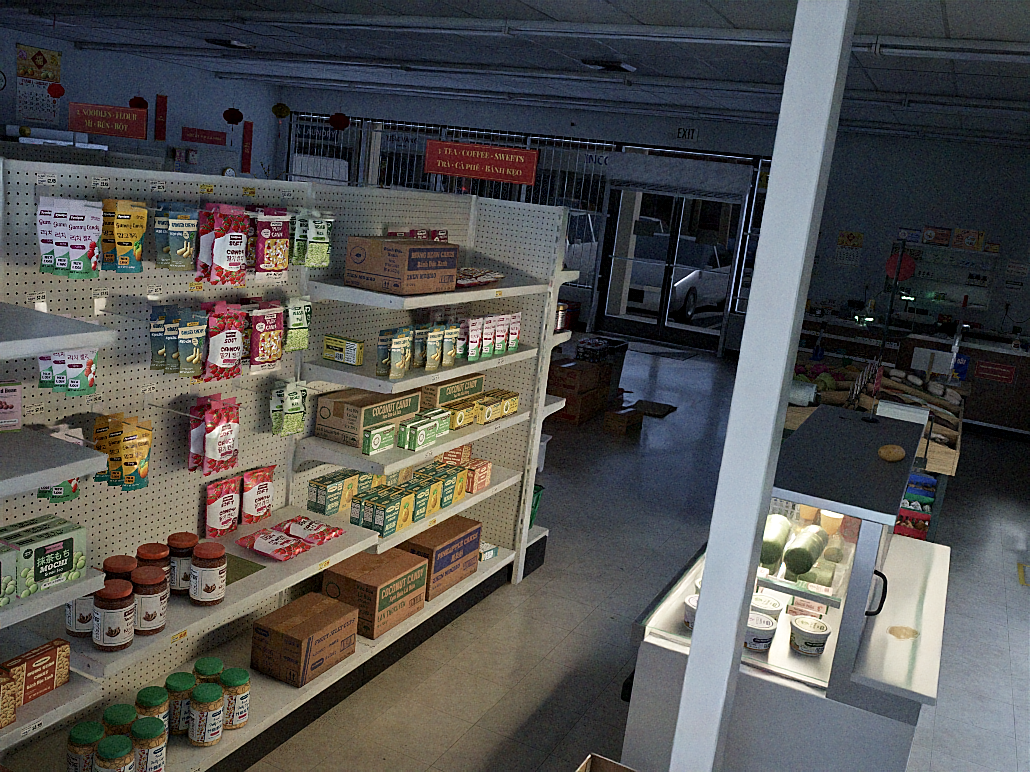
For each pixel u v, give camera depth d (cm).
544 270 436.9
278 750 312.3
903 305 1155.9
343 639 336.8
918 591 303.2
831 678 245.6
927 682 242.3
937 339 954.1
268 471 338.1
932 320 975.6
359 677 353.0
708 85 830.0
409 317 413.4
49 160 478.6
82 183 250.9
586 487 630.3
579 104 1138.2
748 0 496.3
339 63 994.2
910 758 351.7
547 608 442.5
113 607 237.9
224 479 325.2
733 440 144.7
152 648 249.1
